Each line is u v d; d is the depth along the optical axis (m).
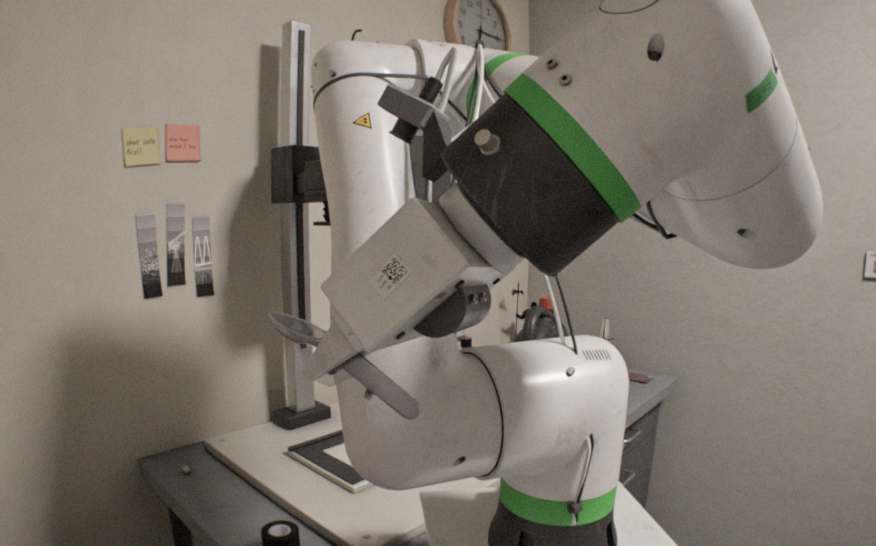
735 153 0.268
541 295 1.984
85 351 0.938
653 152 0.256
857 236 1.234
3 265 0.812
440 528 0.642
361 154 0.550
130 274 0.993
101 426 0.970
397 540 0.775
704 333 1.575
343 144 0.557
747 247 0.326
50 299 0.881
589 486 0.526
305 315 1.180
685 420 1.639
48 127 0.840
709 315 1.559
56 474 0.904
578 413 0.505
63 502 0.915
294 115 1.104
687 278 1.597
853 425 1.273
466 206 0.298
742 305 1.484
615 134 0.251
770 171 0.278
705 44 0.231
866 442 1.248
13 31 0.764
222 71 1.079
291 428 1.167
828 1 1.186
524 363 0.512
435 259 0.274
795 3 1.250
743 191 0.288
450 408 0.468
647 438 1.583
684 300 1.611
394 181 0.551
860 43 1.151
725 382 1.539
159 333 1.049
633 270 1.723
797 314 1.371
